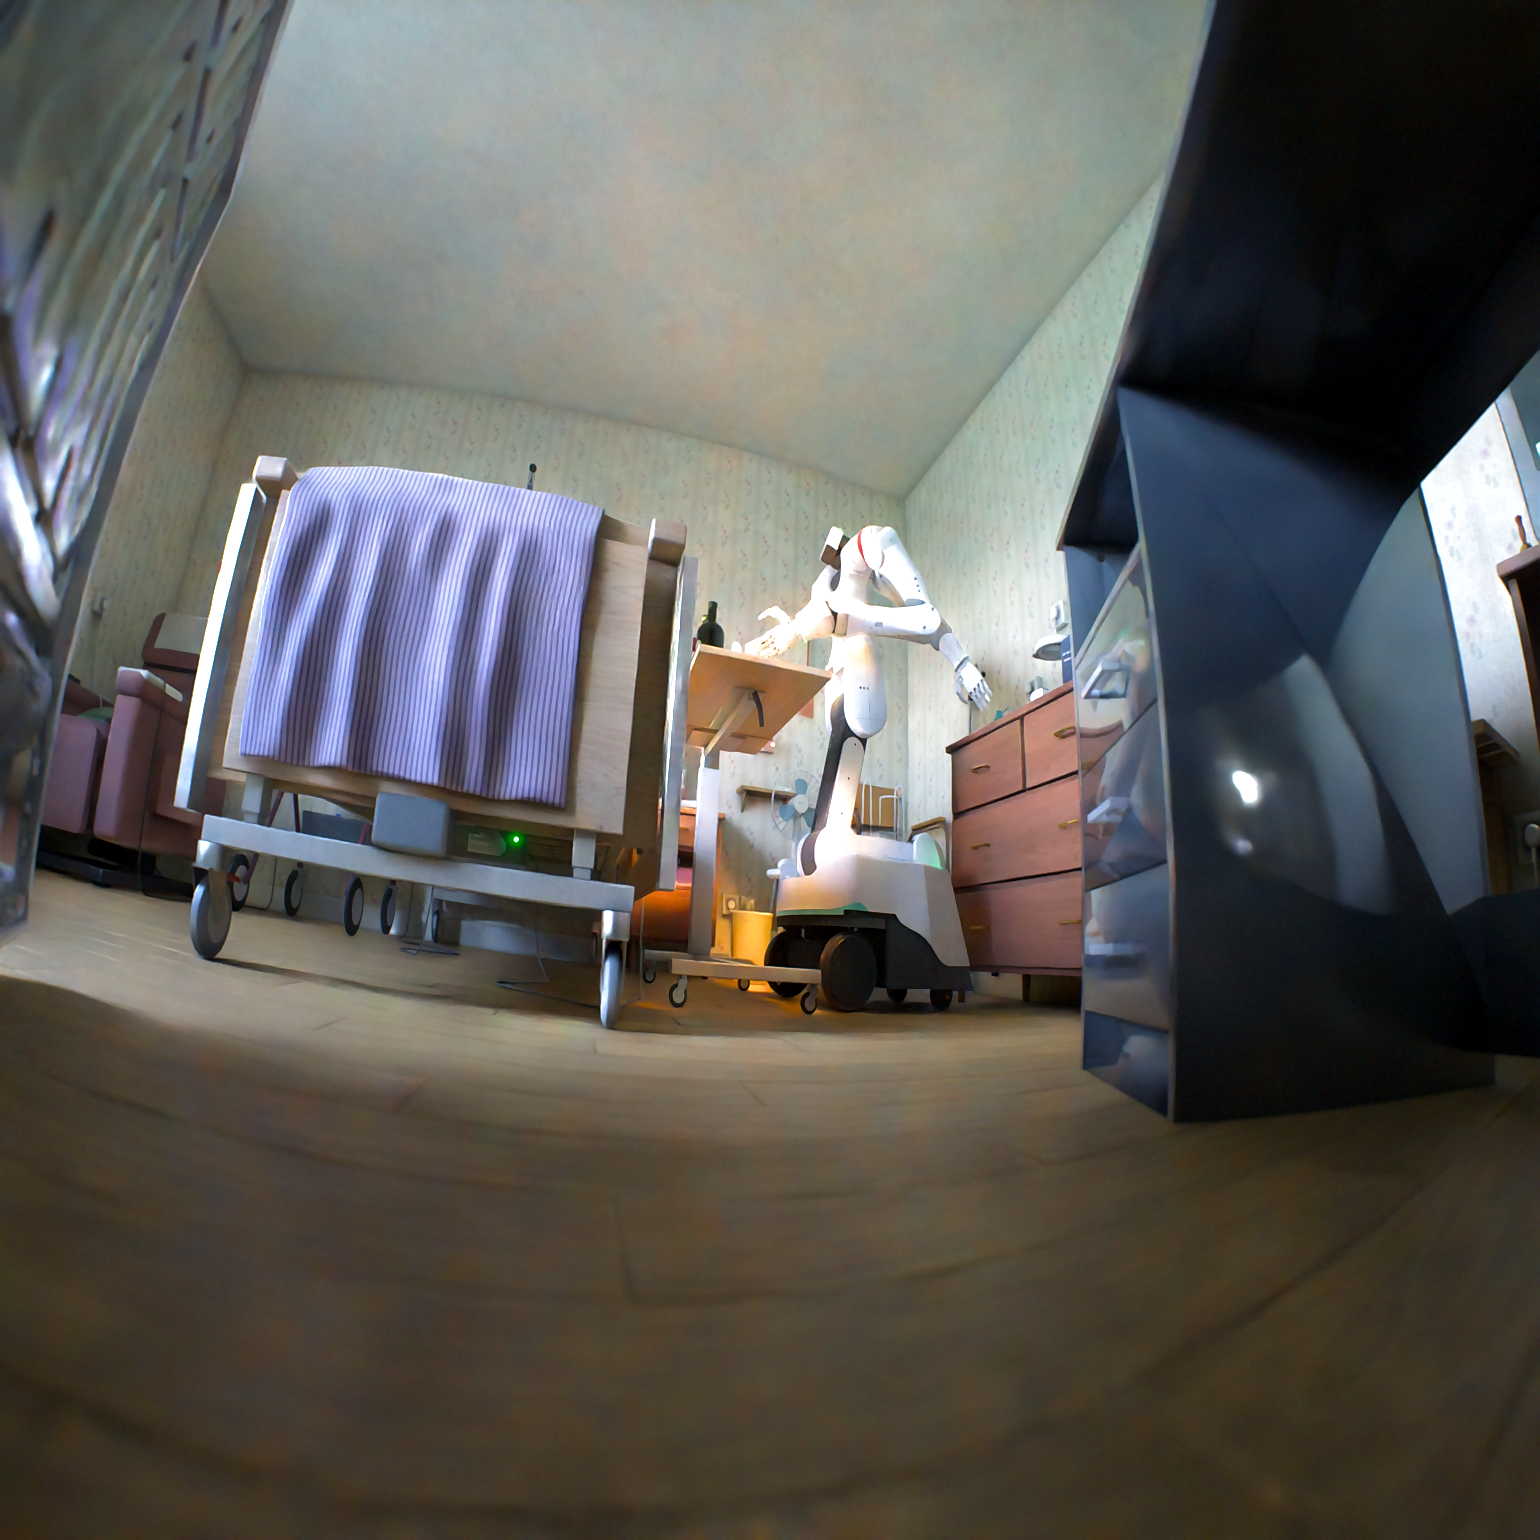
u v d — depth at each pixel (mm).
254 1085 406
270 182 2006
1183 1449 146
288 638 996
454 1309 221
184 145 356
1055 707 1888
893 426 3453
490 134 2014
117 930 876
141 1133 262
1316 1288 211
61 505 359
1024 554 2753
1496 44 212
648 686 1245
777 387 3279
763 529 3724
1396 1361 143
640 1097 638
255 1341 159
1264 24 310
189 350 2402
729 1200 394
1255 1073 524
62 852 1809
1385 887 512
